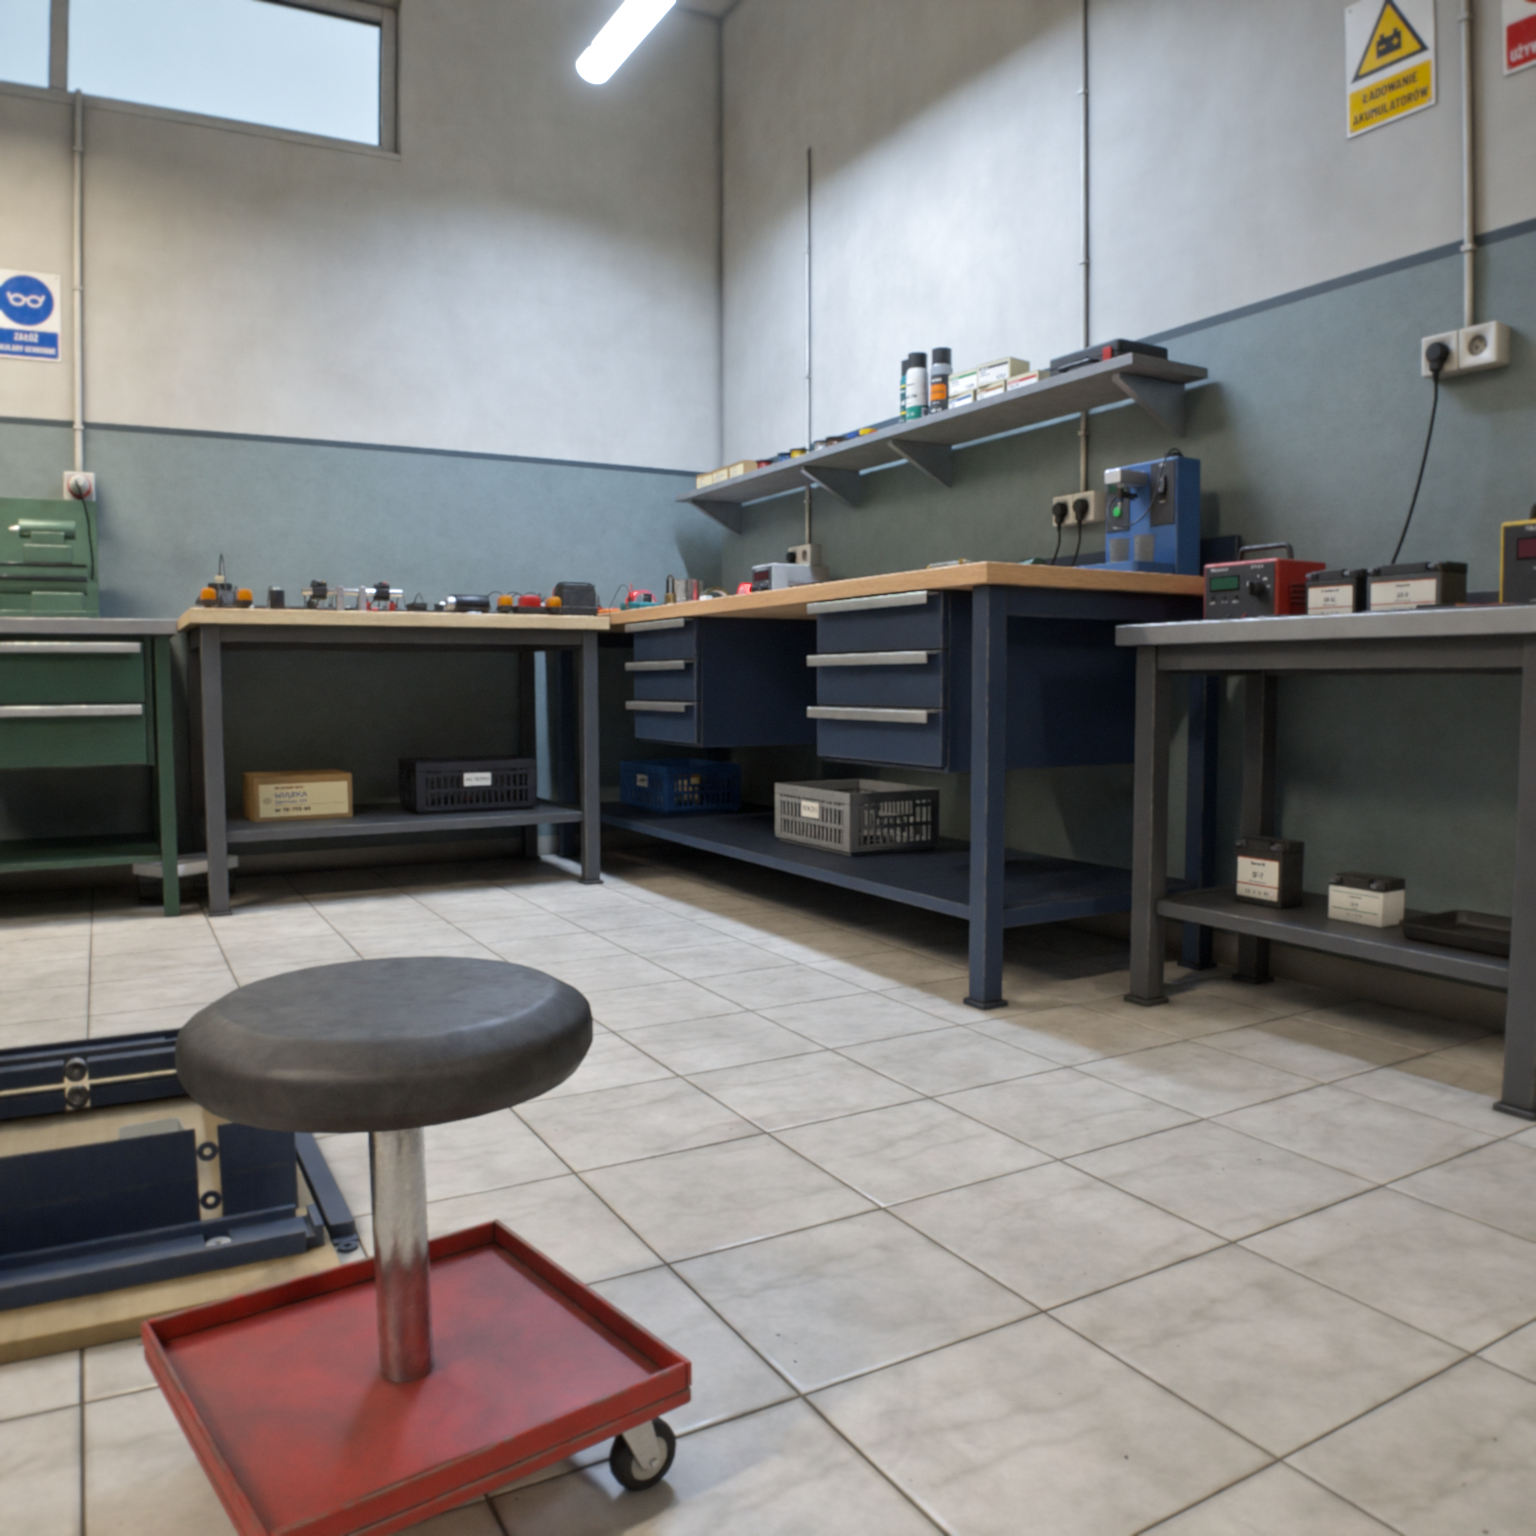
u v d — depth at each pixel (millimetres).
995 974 2452
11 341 3654
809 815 3373
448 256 4328
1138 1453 1008
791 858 3186
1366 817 2476
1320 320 2516
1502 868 2226
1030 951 2966
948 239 3598
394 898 3707
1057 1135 1752
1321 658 2077
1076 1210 1497
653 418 4772
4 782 3729
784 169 4414
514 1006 907
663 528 4824
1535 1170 1581
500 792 3994
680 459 4842
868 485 4022
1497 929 2086
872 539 4014
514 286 4457
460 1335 1023
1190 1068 2050
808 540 4347
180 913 3444
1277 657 2157
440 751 4431
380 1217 941
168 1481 959
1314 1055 2110
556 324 4548
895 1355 1170
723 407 4903
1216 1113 1831
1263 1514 923
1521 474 2163
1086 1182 1582
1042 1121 1809
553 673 4631
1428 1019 2323
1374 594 2215
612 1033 2278
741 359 4756
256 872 4129
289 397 4089
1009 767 2631
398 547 4309
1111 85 2995
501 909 3531
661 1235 1435
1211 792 2746
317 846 4231
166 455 3907
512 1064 846
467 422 4404
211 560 3999
